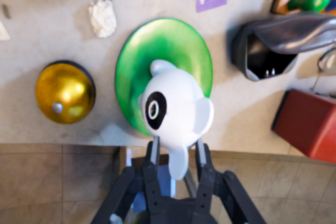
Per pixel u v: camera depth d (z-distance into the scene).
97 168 1.395
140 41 0.306
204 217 0.140
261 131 0.429
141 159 1.240
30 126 0.326
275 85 0.400
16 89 0.306
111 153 1.381
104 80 0.327
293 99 0.388
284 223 2.000
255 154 1.661
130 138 0.370
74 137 0.347
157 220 0.138
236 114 0.403
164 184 1.244
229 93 0.384
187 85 0.223
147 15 0.309
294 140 0.376
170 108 0.210
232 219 0.169
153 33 0.307
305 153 0.356
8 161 1.254
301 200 1.940
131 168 0.184
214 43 0.346
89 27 0.298
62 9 0.285
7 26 0.281
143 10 0.306
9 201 1.336
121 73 0.314
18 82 0.303
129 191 0.184
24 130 0.326
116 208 0.156
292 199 1.917
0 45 0.286
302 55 0.390
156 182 0.165
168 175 1.229
